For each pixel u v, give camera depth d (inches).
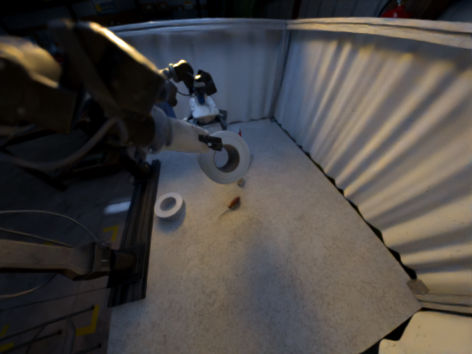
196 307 15.31
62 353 28.23
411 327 12.83
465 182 10.84
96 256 11.95
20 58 2.83
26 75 2.93
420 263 15.48
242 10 48.75
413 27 10.40
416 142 13.76
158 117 6.97
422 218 15.07
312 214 22.95
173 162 31.79
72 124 4.48
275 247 19.66
